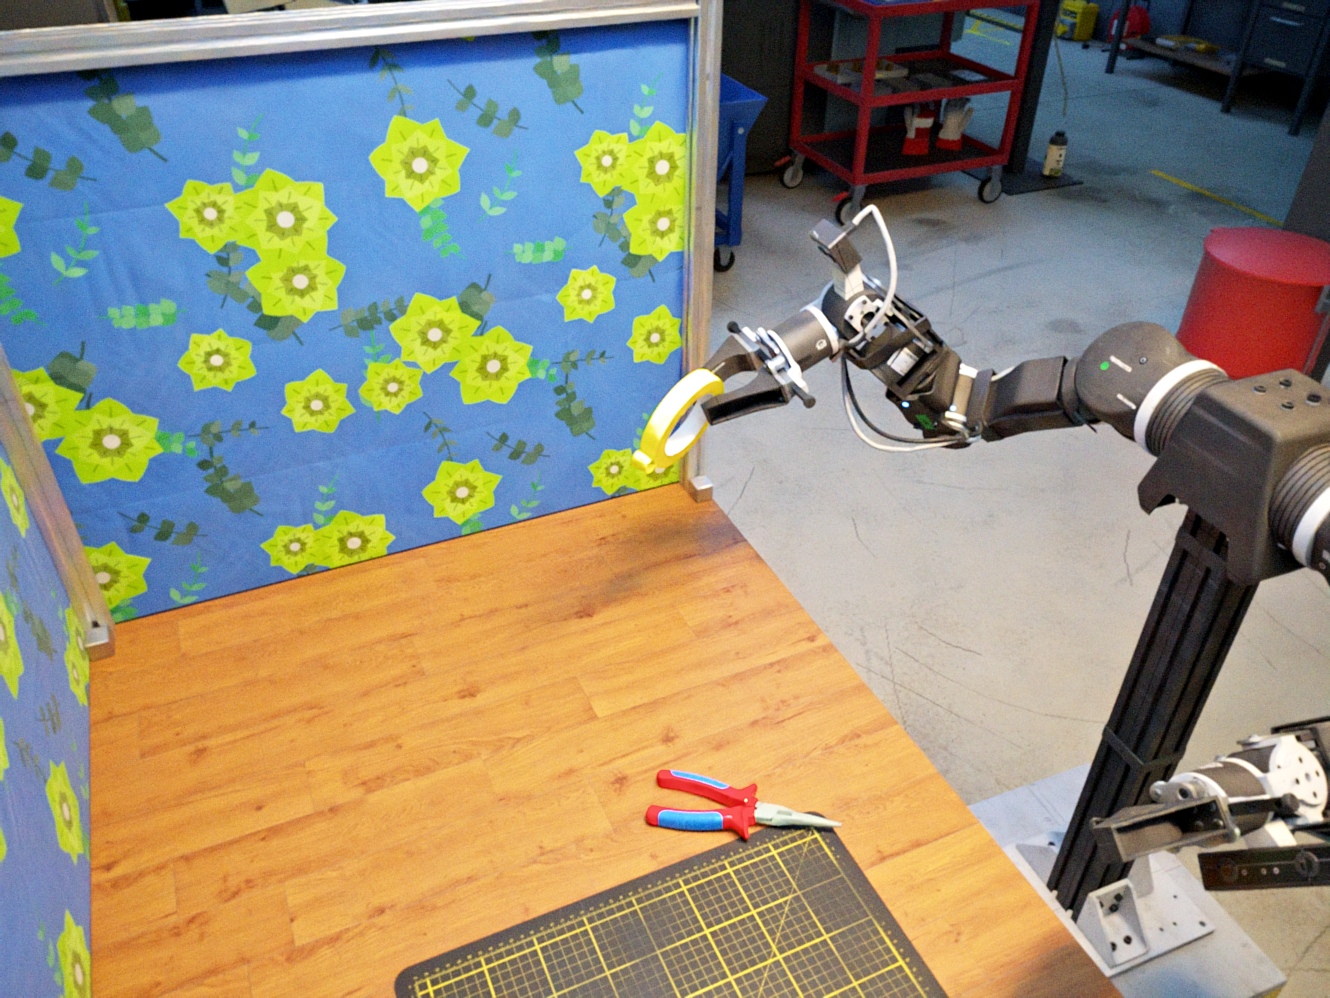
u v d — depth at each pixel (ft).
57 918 2.903
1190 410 3.123
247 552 4.376
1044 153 17.705
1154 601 3.543
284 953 3.148
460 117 3.772
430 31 3.483
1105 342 3.506
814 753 3.794
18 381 3.633
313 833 3.494
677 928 3.217
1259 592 8.521
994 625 8.167
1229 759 2.709
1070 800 4.922
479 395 4.431
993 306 12.833
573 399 4.643
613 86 3.946
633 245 4.349
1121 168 17.113
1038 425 3.769
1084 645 7.996
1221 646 3.531
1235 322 9.420
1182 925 4.369
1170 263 13.966
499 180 3.959
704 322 4.594
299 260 3.810
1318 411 2.951
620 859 3.425
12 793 2.793
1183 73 22.191
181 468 4.054
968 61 15.569
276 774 3.691
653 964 3.121
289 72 3.462
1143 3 23.227
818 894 3.317
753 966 3.120
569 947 3.163
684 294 4.561
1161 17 22.883
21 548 3.532
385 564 4.638
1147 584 8.588
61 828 3.162
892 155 15.473
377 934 3.201
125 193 3.454
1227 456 3.031
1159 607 3.527
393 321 4.089
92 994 3.039
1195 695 3.623
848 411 3.843
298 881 3.347
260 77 3.434
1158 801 2.680
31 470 3.743
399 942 3.181
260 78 3.436
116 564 4.158
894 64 15.311
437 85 3.679
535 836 3.494
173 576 4.293
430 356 4.237
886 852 3.458
